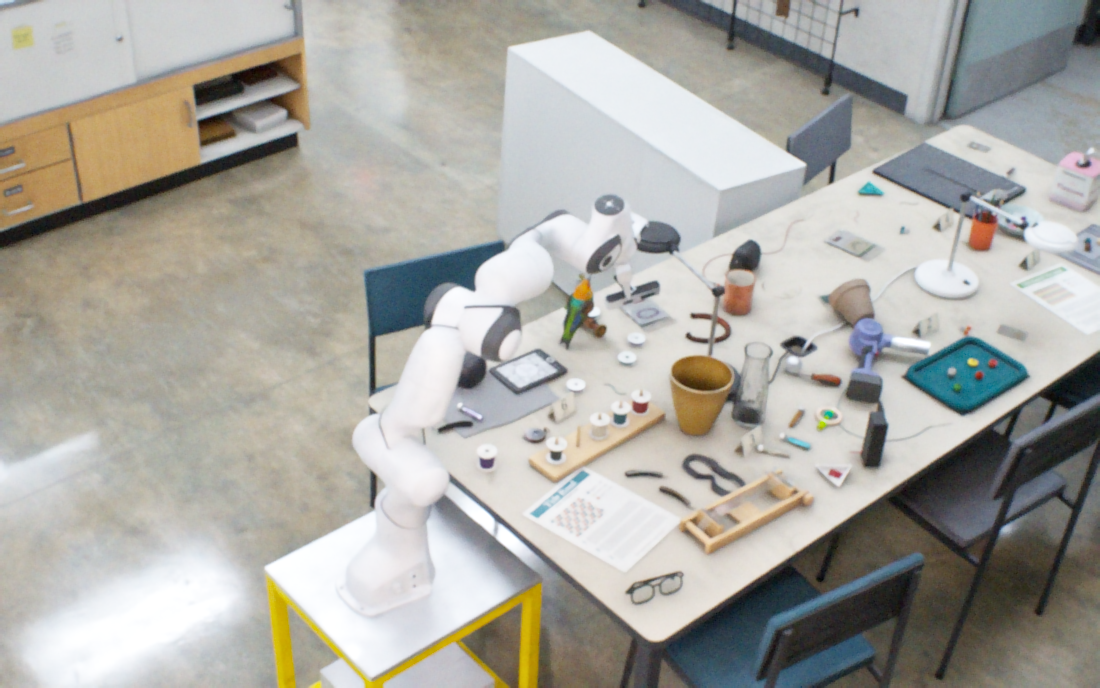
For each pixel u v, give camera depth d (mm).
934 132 6327
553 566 3077
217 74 5481
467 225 5532
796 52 6784
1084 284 4023
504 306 2932
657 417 3440
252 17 5488
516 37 6931
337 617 3101
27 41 4904
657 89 4835
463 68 6633
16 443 4407
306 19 7001
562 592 4006
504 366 3586
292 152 5934
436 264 3857
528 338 3705
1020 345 3775
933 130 6342
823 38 6630
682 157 4441
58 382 4656
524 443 3370
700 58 6830
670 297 3883
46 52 4972
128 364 4748
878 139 6249
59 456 4368
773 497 3256
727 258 4052
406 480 2928
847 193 4376
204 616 3876
